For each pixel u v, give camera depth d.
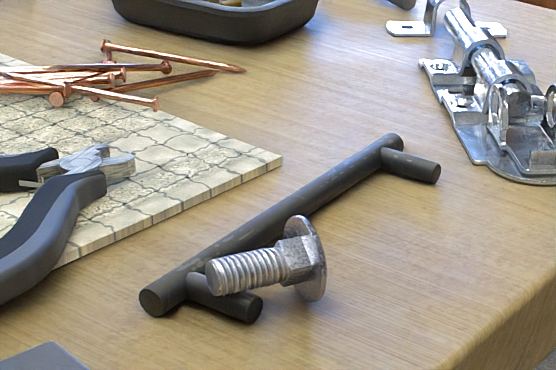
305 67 0.546
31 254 0.327
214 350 0.319
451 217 0.411
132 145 0.431
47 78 0.471
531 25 0.649
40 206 0.355
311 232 0.331
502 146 0.462
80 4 0.608
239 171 0.420
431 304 0.354
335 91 0.519
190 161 0.424
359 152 0.432
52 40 0.550
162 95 0.495
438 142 0.475
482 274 0.375
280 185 0.422
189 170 0.417
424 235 0.396
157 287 0.328
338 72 0.543
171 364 0.311
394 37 0.603
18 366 0.277
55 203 0.358
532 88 0.541
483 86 0.499
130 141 0.435
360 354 0.325
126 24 0.583
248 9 0.544
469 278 0.371
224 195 0.410
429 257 0.382
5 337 0.314
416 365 0.322
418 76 0.549
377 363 0.321
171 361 0.312
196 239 0.378
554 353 1.891
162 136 0.442
